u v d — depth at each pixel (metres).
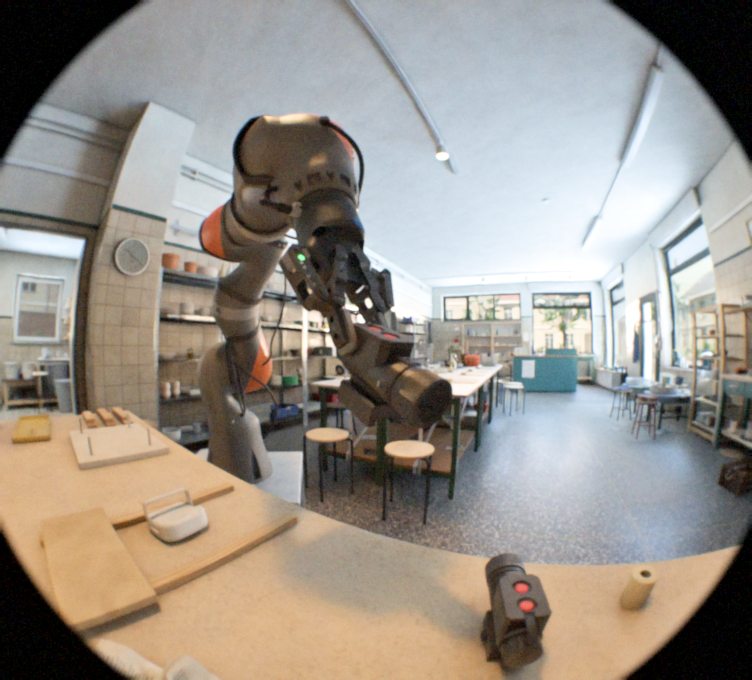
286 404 3.823
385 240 5.765
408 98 1.985
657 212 2.931
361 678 0.127
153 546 0.248
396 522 1.572
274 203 0.264
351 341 0.244
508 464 2.379
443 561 0.290
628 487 1.509
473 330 9.525
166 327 2.508
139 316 1.821
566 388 6.221
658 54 0.662
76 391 1.635
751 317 1.313
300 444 3.045
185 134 1.918
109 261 1.547
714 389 1.989
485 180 3.292
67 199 1.386
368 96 1.971
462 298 10.000
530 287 8.650
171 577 0.197
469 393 1.832
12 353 2.396
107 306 1.568
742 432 1.250
